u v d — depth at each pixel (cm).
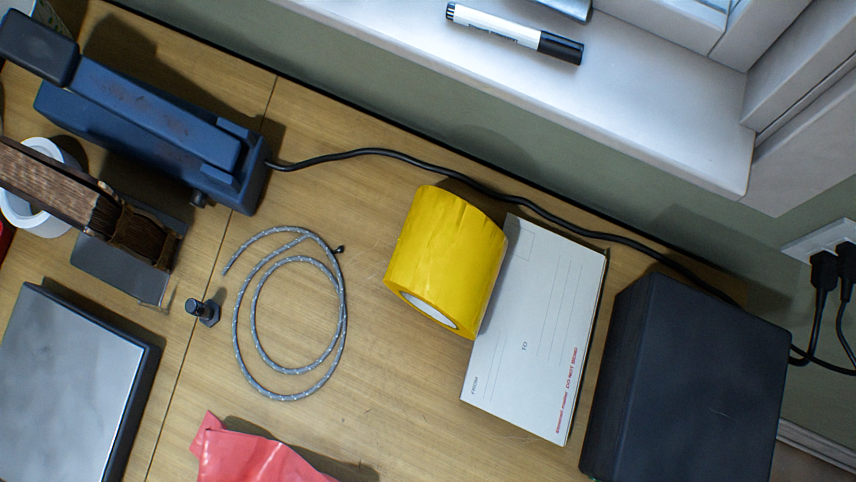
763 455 58.8
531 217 78.3
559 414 70.9
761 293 82.6
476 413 73.9
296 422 73.9
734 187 50.9
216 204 78.9
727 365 60.4
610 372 69.0
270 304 76.5
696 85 52.5
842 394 107.8
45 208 58.1
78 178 59.7
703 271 76.8
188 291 76.9
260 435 73.6
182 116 69.5
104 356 71.0
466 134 78.3
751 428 59.2
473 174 79.4
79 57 66.9
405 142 80.3
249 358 75.3
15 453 68.9
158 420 74.0
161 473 72.8
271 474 71.7
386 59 69.3
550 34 51.8
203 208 75.7
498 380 71.7
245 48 83.9
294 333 75.8
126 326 76.1
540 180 81.2
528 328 72.7
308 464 69.8
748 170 51.1
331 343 75.1
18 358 71.0
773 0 43.9
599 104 52.3
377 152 79.3
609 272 76.9
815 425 138.6
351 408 74.1
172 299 76.7
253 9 72.1
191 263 77.5
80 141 80.7
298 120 81.0
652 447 59.0
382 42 54.3
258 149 74.0
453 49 53.3
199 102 81.6
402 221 78.3
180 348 75.6
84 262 77.6
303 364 75.1
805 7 43.1
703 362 60.5
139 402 72.4
